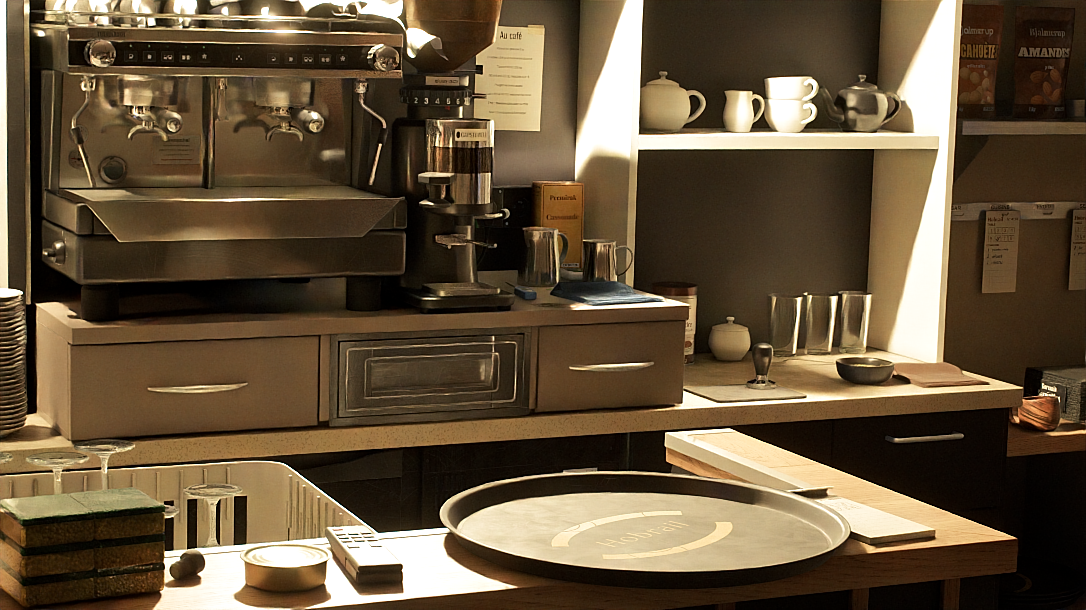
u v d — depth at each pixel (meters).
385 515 3.745
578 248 4.310
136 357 3.506
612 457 3.938
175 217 3.505
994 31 4.680
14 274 3.659
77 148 3.668
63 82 3.642
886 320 4.689
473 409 3.787
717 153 4.543
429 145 3.724
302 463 3.690
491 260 4.351
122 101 3.575
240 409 3.596
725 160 4.554
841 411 4.101
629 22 4.160
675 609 2.368
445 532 2.368
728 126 4.380
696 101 4.504
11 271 3.656
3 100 3.613
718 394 4.069
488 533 2.351
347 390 3.667
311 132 3.568
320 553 2.160
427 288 3.758
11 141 3.626
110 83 3.677
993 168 4.862
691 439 2.926
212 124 3.737
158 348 3.520
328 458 3.710
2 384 3.474
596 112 4.305
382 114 4.206
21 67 3.616
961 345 4.893
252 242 3.572
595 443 3.919
